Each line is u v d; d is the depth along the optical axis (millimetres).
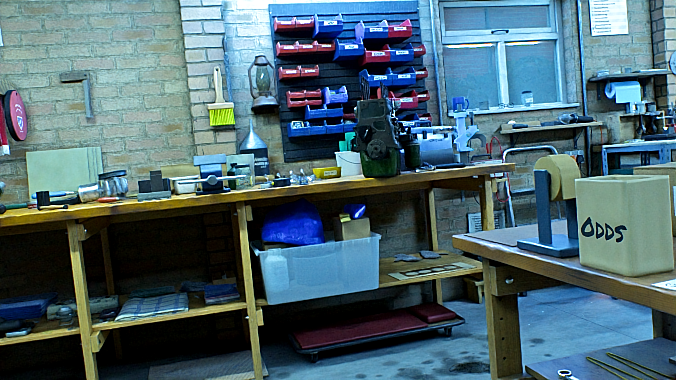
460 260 3102
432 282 3553
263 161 3103
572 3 3774
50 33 2998
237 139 3264
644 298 818
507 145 3695
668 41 3845
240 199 2413
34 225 2887
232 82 3243
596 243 937
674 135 3271
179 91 3174
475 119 3631
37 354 3049
